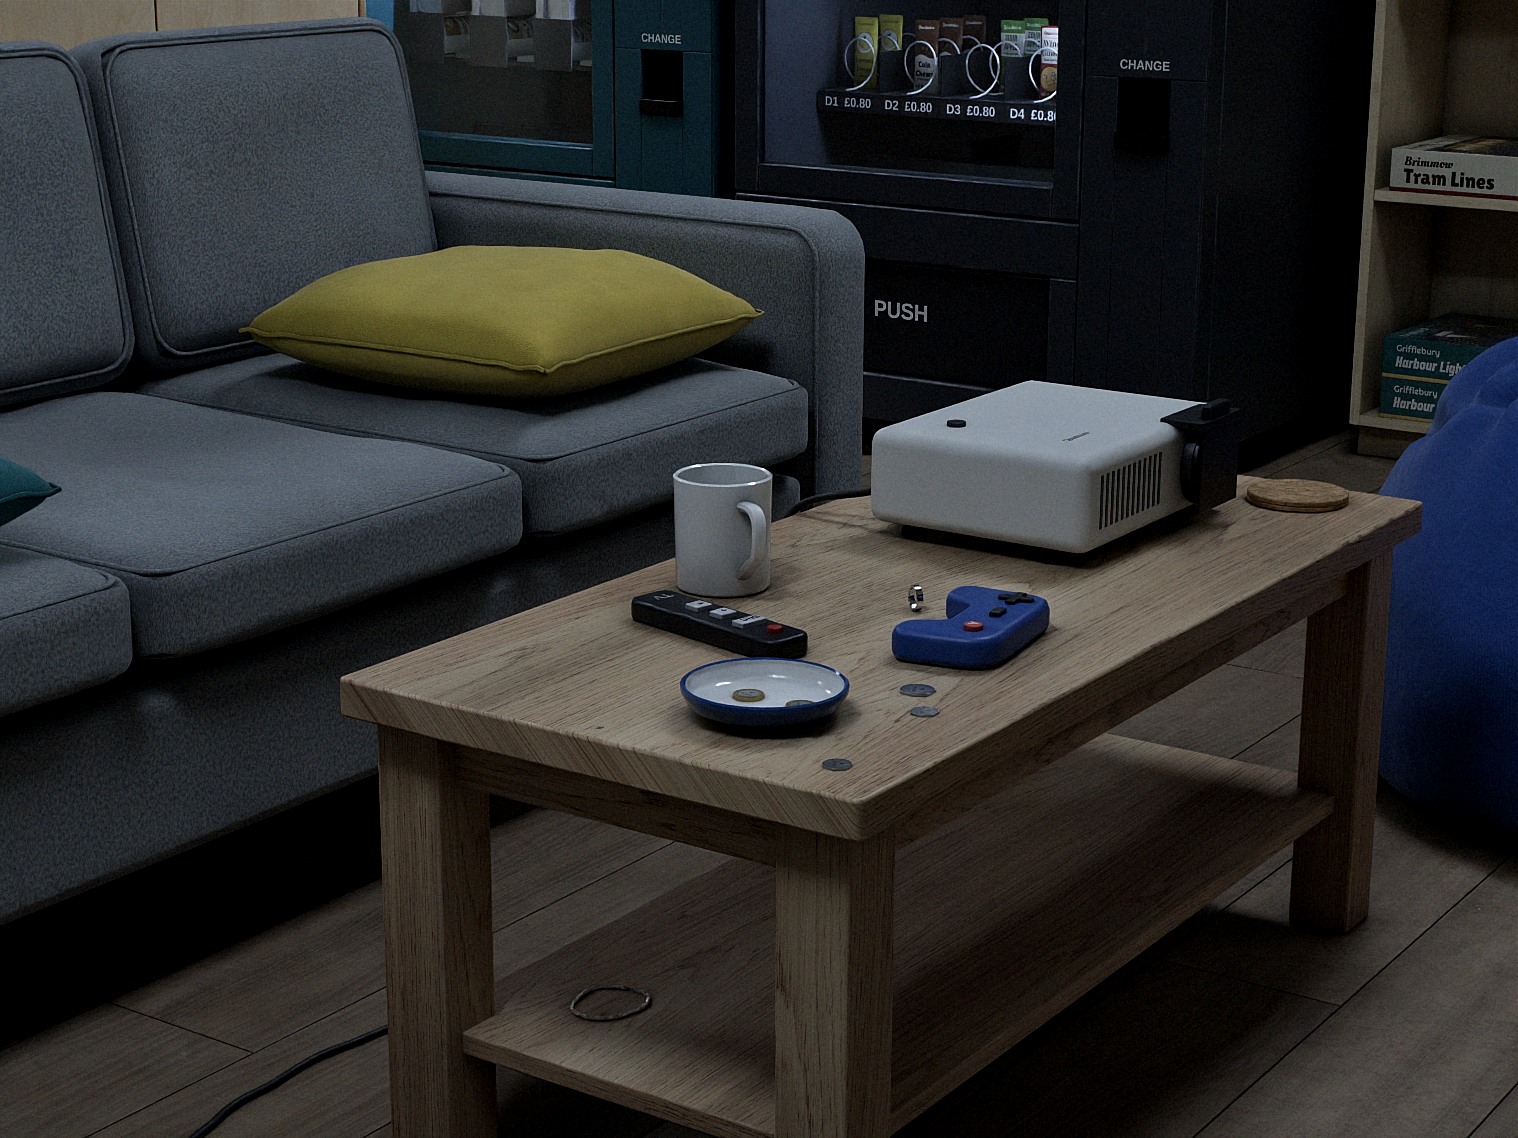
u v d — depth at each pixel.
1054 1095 2.237
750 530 2.163
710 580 2.168
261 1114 2.195
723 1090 1.933
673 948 2.181
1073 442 2.289
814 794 1.733
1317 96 4.411
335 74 3.198
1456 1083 2.262
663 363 2.961
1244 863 2.380
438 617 2.627
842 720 1.873
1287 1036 2.350
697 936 2.206
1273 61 4.244
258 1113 2.197
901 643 2.000
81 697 2.305
